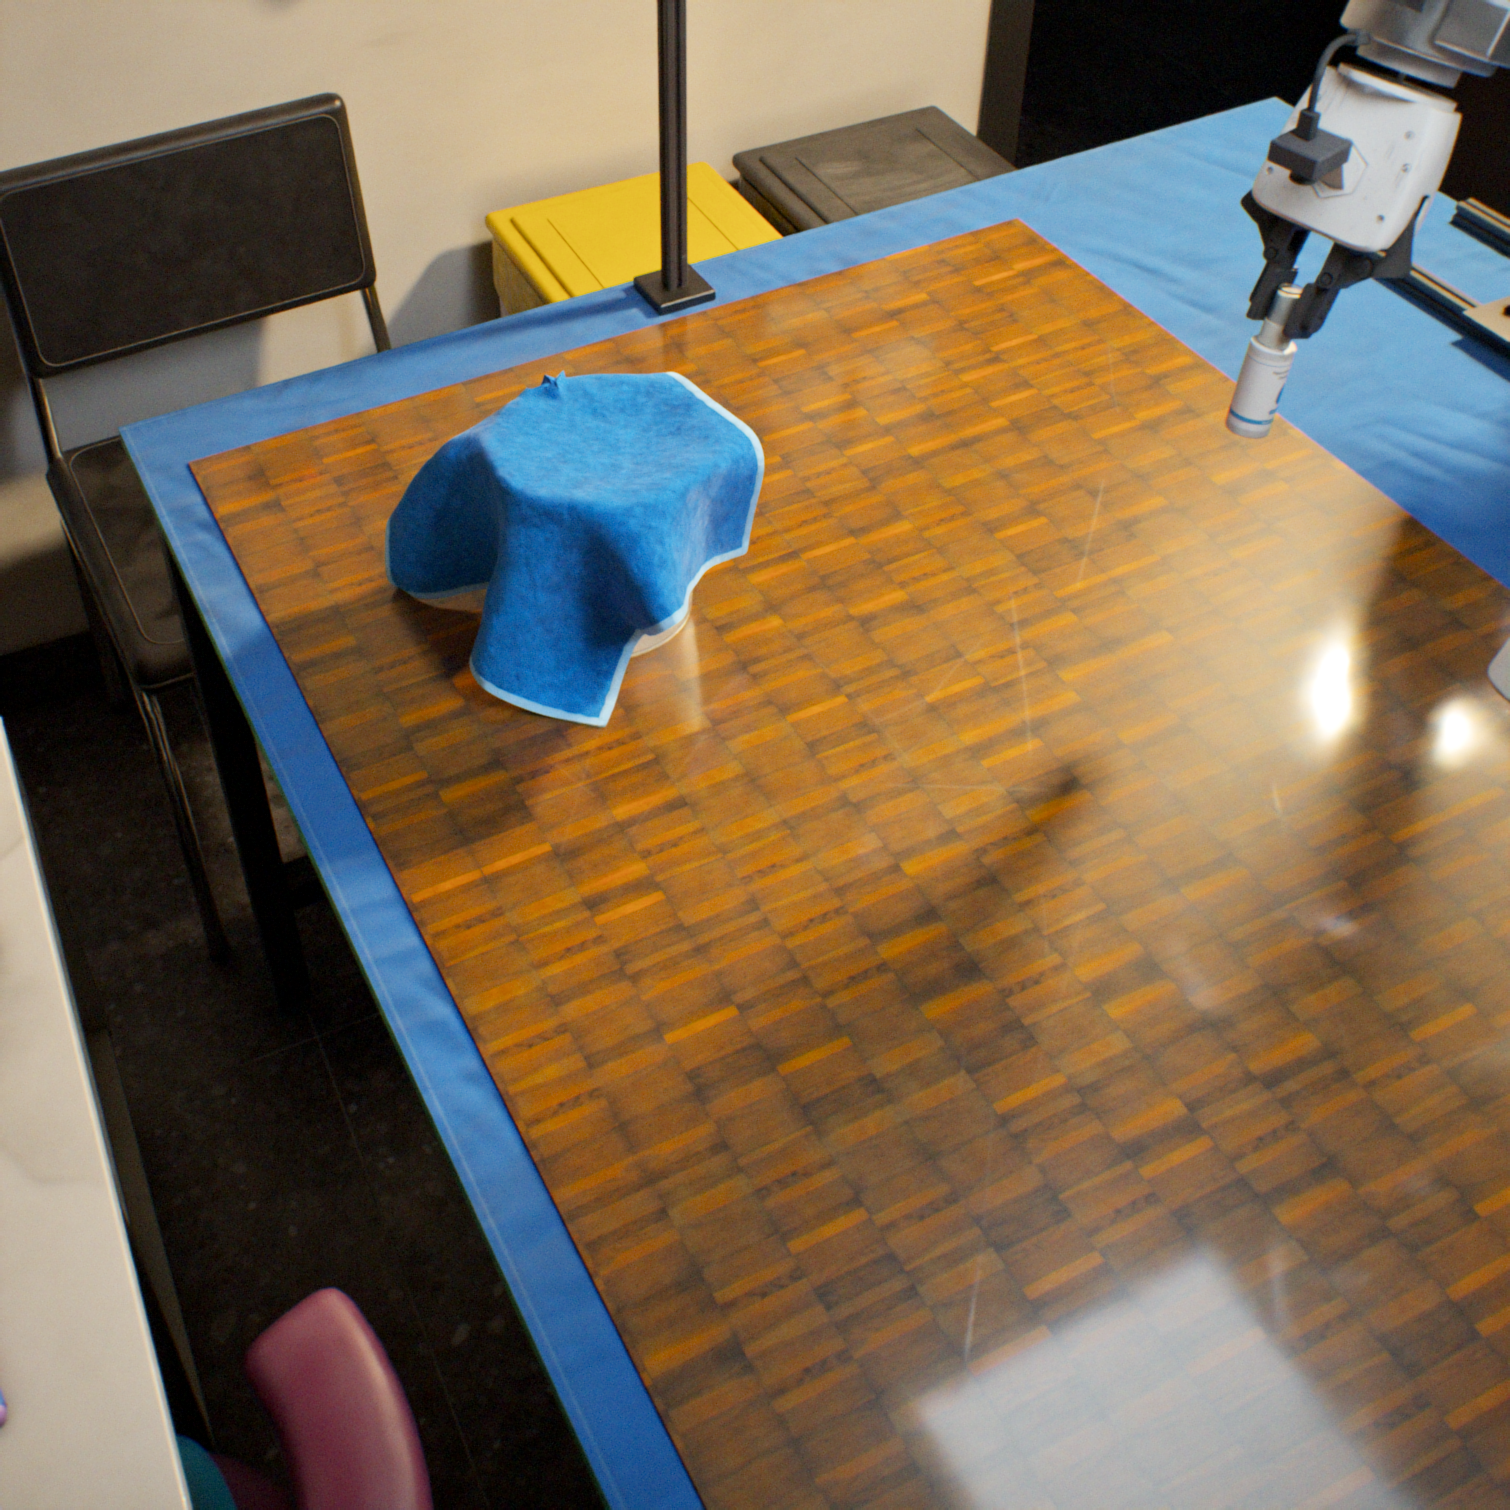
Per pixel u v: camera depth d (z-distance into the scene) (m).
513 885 1.193
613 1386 0.940
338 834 1.235
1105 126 3.716
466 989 1.131
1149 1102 1.054
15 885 1.142
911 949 1.143
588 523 1.241
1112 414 1.568
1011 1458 0.904
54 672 2.500
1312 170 1.116
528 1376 1.781
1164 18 4.099
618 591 1.275
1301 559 1.415
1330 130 1.167
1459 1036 1.081
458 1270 1.867
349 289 2.198
